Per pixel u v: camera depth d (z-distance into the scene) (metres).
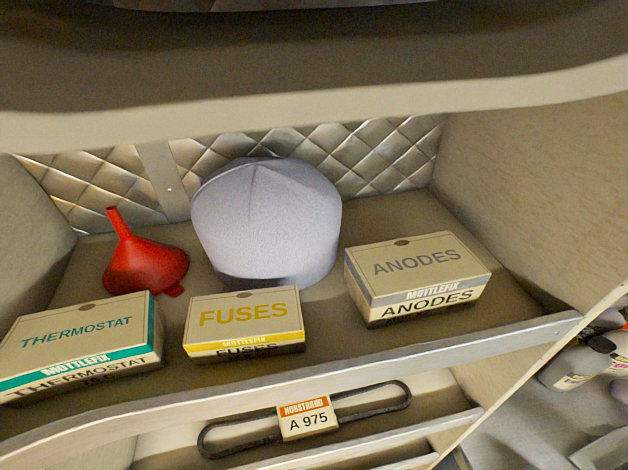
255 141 0.510
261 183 0.385
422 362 0.355
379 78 0.149
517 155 0.420
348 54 0.189
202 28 0.285
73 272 0.491
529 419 0.914
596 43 0.180
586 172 0.337
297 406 0.641
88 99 0.135
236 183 0.390
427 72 0.157
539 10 0.282
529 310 0.425
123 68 0.176
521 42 0.206
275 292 0.392
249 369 0.371
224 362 0.377
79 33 0.242
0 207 0.406
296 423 0.617
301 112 0.141
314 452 0.558
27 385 0.324
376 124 0.534
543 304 0.426
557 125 0.357
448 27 0.264
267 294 0.390
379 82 0.144
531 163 0.401
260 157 0.434
